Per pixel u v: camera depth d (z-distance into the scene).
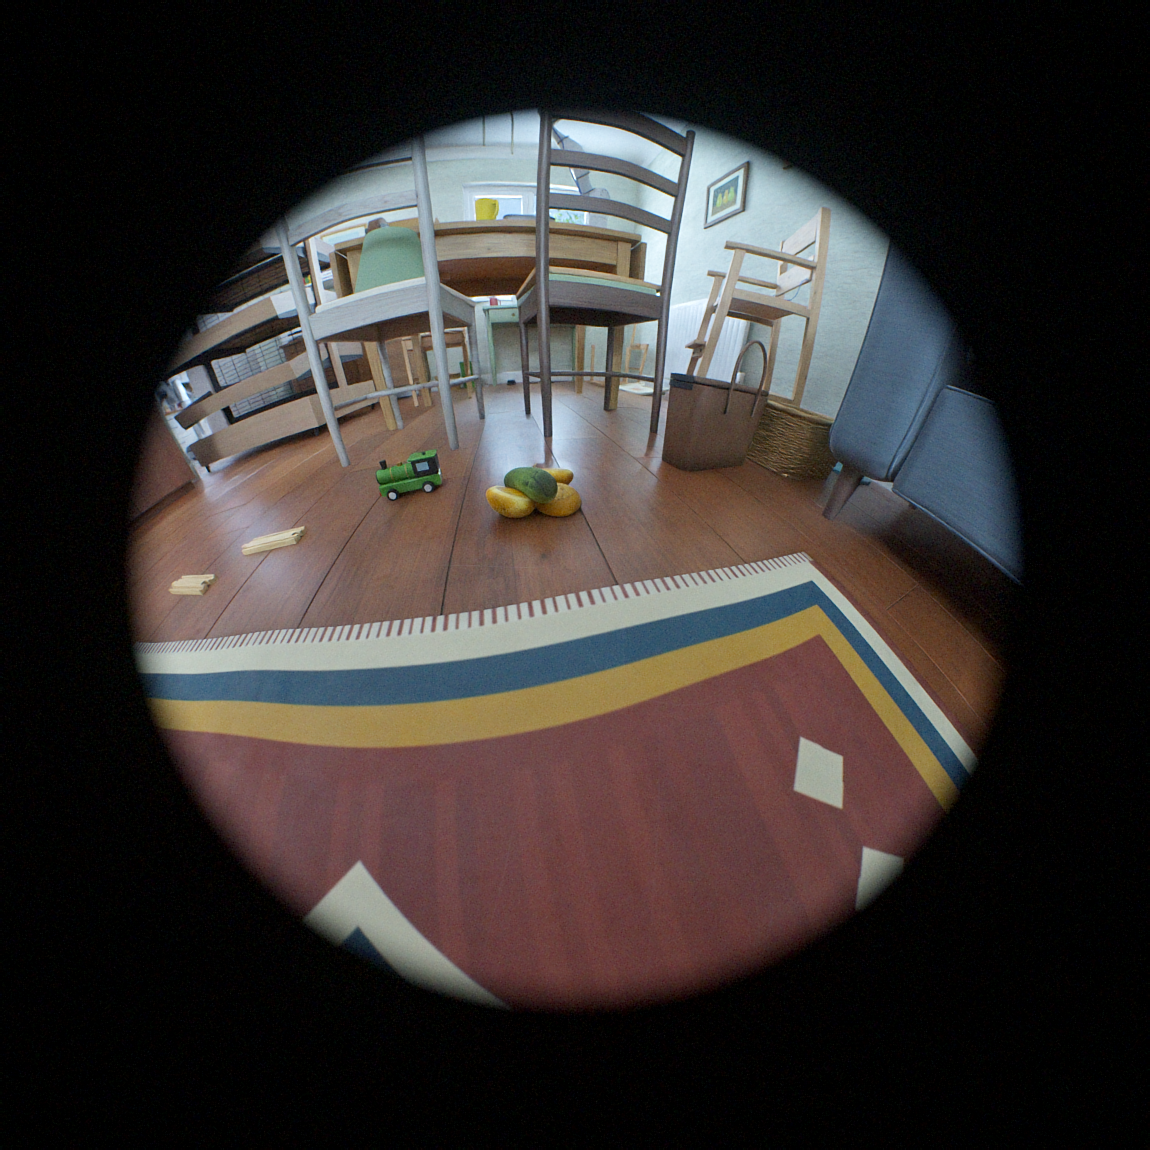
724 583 0.274
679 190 0.333
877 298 0.186
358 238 0.433
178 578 0.249
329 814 0.102
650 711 0.175
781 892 0.077
